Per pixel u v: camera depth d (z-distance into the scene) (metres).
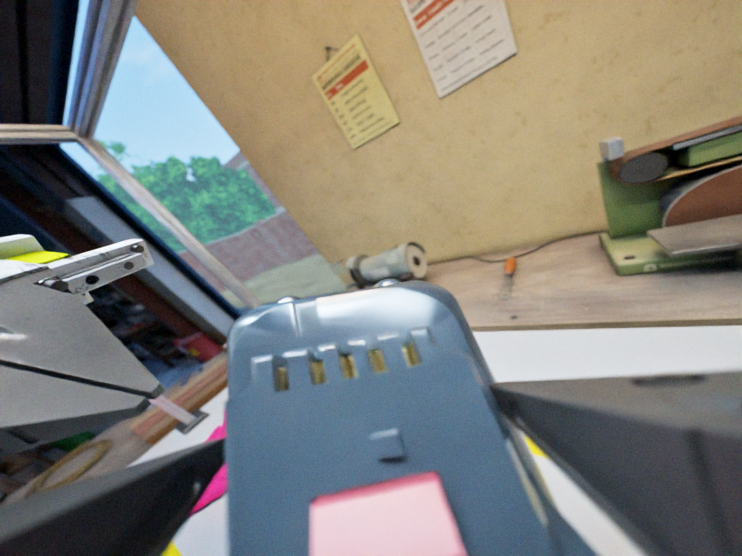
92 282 0.124
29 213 2.576
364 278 0.996
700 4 0.518
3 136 0.480
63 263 0.115
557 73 0.656
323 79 0.872
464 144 0.840
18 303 0.082
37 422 0.062
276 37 0.849
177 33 0.967
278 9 0.796
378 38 0.749
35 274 0.093
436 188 0.970
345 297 0.077
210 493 0.371
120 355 0.082
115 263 0.131
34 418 0.062
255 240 11.292
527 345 0.433
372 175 1.037
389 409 0.051
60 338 0.079
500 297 0.686
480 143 0.821
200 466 0.054
